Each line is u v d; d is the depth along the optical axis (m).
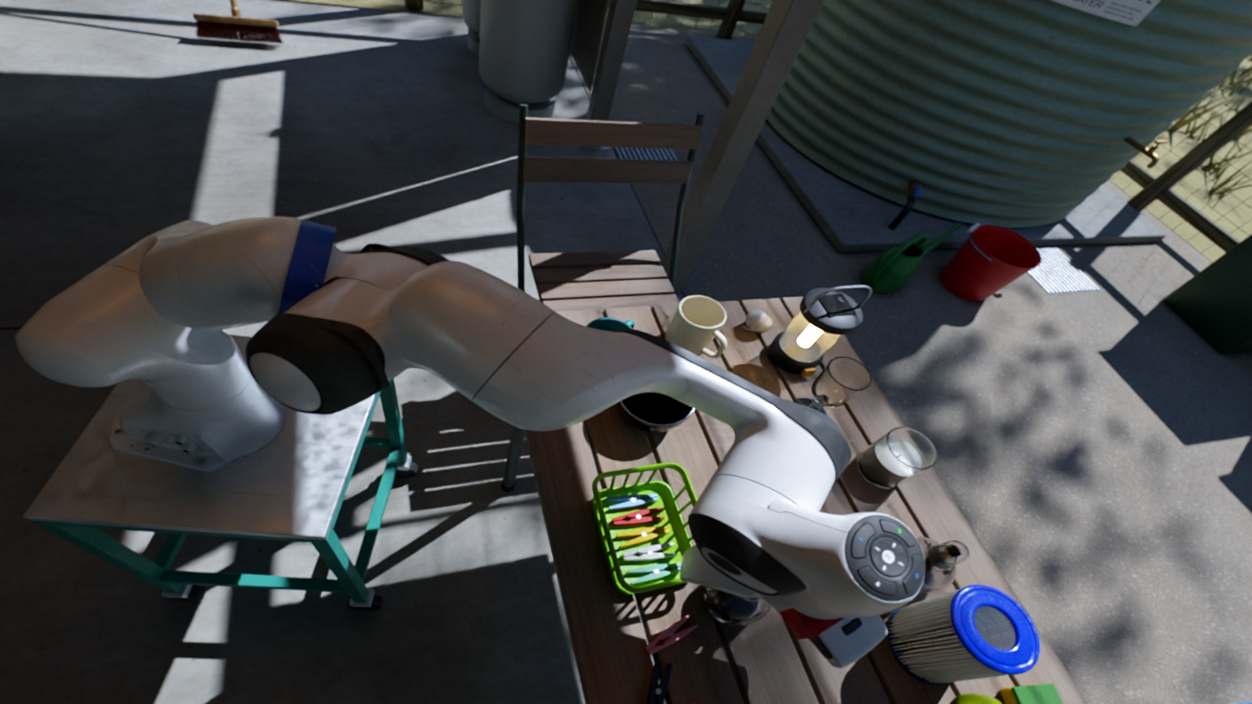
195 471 0.879
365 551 1.215
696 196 1.742
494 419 1.696
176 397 0.767
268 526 0.851
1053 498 1.924
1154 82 2.228
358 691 1.223
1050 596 1.691
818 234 2.620
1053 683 0.804
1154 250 3.152
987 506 1.850
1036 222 2.888
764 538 0.474
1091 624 1.660
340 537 1.409
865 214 2.694
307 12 2.970
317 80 2.606
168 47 2.541
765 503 0.489
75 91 2.239
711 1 4.271
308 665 1.235
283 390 0.471
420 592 1.367
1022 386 2.244
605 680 0.698
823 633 0.545
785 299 1.204
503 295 0.475
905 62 2.394
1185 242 3.285
